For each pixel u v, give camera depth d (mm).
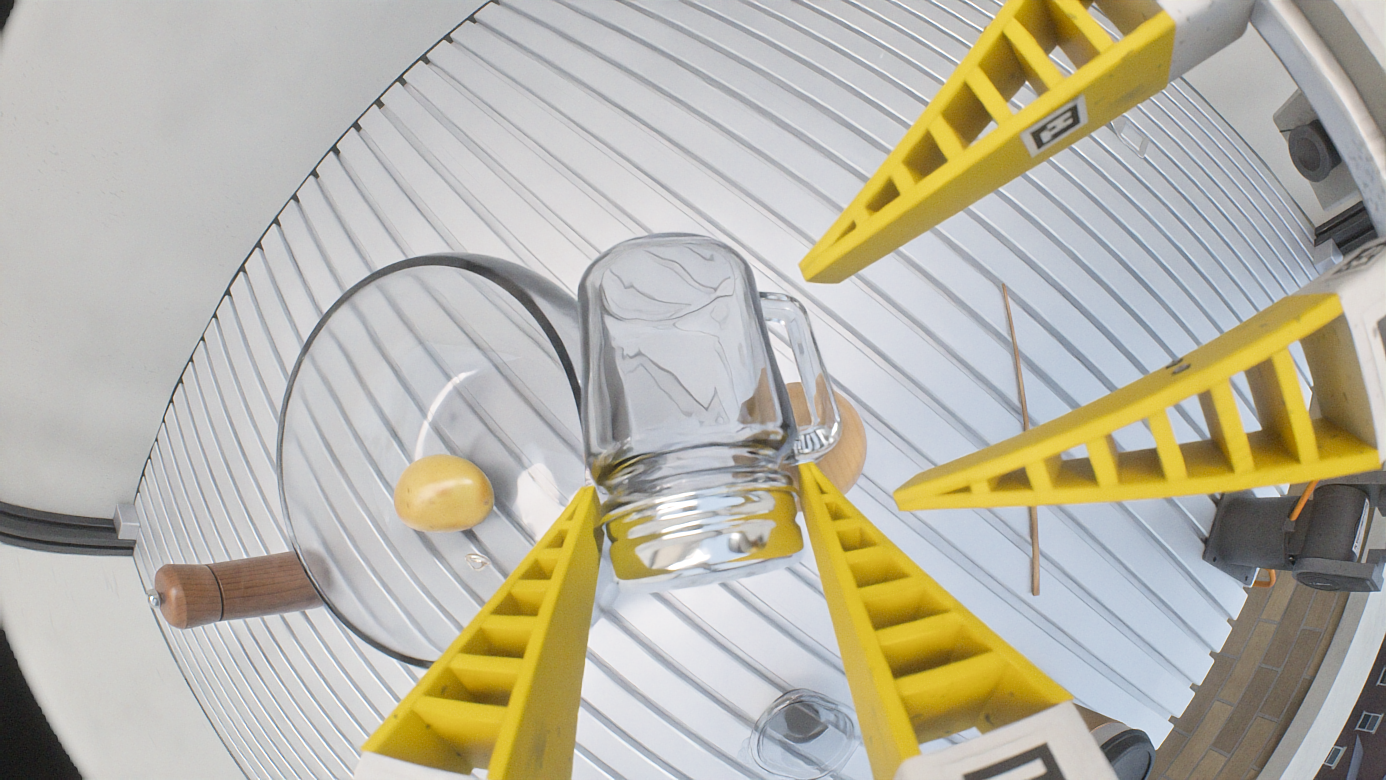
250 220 367
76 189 140
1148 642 272
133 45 138
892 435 340
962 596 296
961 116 79
